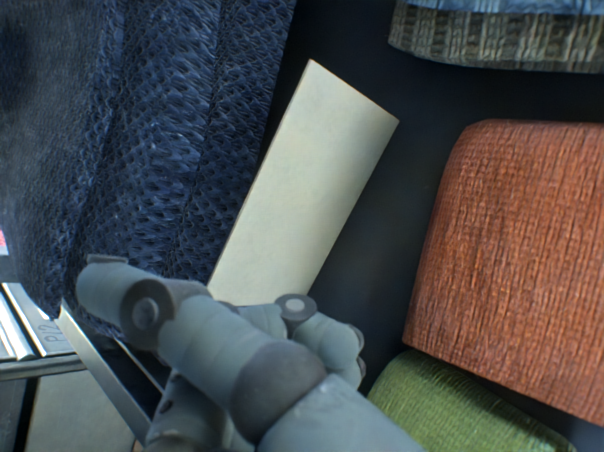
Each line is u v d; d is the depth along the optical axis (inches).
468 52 7.26
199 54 10.57
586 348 5.19
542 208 5.71
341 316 10.20
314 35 11.84
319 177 8.83
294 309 4.91
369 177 10.10
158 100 10.33
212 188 11.49
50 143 10.20
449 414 6.62
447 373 7.26
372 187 10.01
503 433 6.20
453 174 6.66
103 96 9.59
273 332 4.74
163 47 10.22
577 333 5.27
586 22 5.95
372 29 10.51
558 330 5.41
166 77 10.27
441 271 6.53
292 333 4.86
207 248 11.79
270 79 11.38
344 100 8.11
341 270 10.35
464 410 6.58
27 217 10.47
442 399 6.80
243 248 8.40
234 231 7.98
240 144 11.48
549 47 6.35
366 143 9.31
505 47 6.81
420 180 9.20
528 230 5.78
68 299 11.71
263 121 11.52
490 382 7.79
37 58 11.27
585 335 5.20
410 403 6.94
